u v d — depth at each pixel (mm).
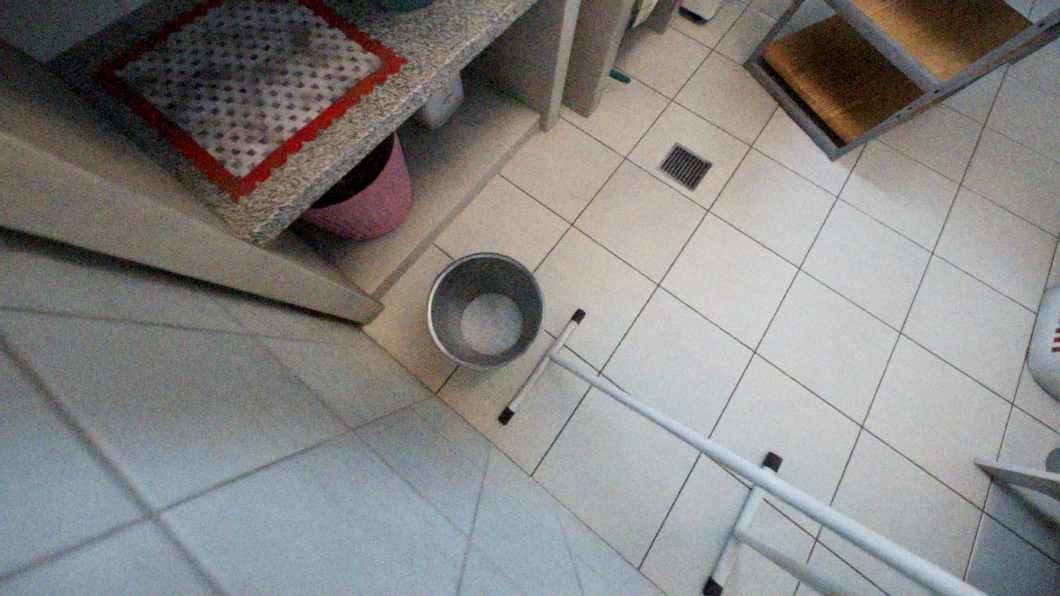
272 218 388
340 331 638
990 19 775
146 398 205
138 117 421
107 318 240
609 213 883
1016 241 892
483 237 852
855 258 864
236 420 243
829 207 908
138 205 267
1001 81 1065
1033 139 998
